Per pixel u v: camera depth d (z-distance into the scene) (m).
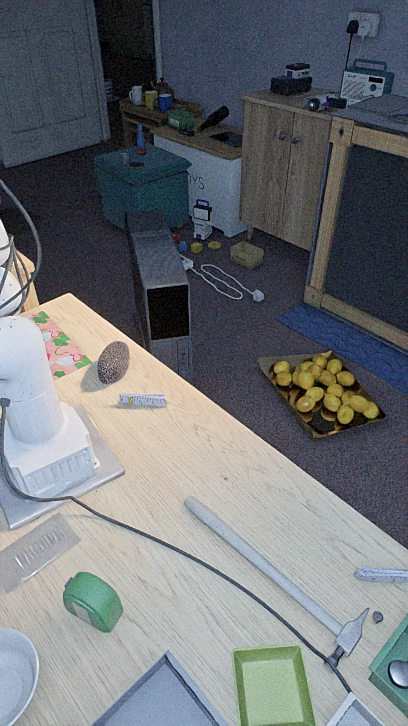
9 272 0.770
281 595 0.653
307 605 0.629
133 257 1.852
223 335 2.127
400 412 1.775
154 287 1.526
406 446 1.655
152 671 0.572
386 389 1.867
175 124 2.866
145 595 0.653
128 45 7.280
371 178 1.794
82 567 0.683
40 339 0.654
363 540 0.713
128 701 0.560
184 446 0.847
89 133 4.065
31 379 0.659
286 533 0.721
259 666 0.584
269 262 2.615
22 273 1.168
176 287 1.544
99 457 0.817
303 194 2.324
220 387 1.878
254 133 2.376
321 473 1.571
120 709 0.554
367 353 2.027
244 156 2.489
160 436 0.864
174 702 0.559
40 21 3.405
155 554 0.697
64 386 0.963
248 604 0.644
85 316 1.145
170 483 0.789
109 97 5.393
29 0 3.297
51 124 3.801
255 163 2.456
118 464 0.806
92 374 0.990
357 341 2.088
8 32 3.303
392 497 1.502
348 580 0.668
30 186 3.449
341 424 1.730
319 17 2.339
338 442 1.669
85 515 0.745
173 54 3.137
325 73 2.443
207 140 2.717
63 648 0.604
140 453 0.836
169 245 1.728
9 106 3.525
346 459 1.614
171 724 0.543
